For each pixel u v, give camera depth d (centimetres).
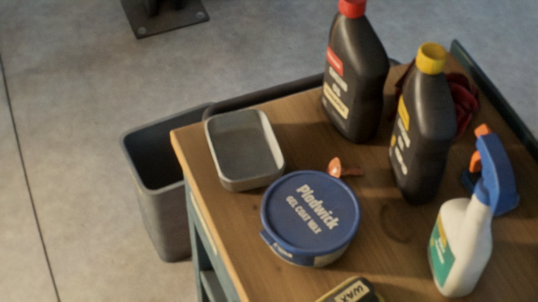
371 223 108.5
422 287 101.6
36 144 225.4
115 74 246.0
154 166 195.4
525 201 111.6
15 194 212.8
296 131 119.5
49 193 213.6
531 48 262.0
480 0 278.7
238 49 255.2
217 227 107.3
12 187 214.4
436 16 270.8
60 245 202.2
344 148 117.5
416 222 108.7
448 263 95.6
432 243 101.6
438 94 99.2
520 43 263.4
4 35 258.1
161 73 246.7
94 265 198.6
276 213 102.8
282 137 118.6
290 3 272.1
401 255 105.0
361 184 113.0
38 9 267.7
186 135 118.3
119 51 253.2
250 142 117.2
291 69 249.6
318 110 122.6
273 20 265.6
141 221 208.6
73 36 257.9
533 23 271.5
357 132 115.1
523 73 253.0
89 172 219.1
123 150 178.8
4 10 267.3
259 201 110.5
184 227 188.9
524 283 102.0
